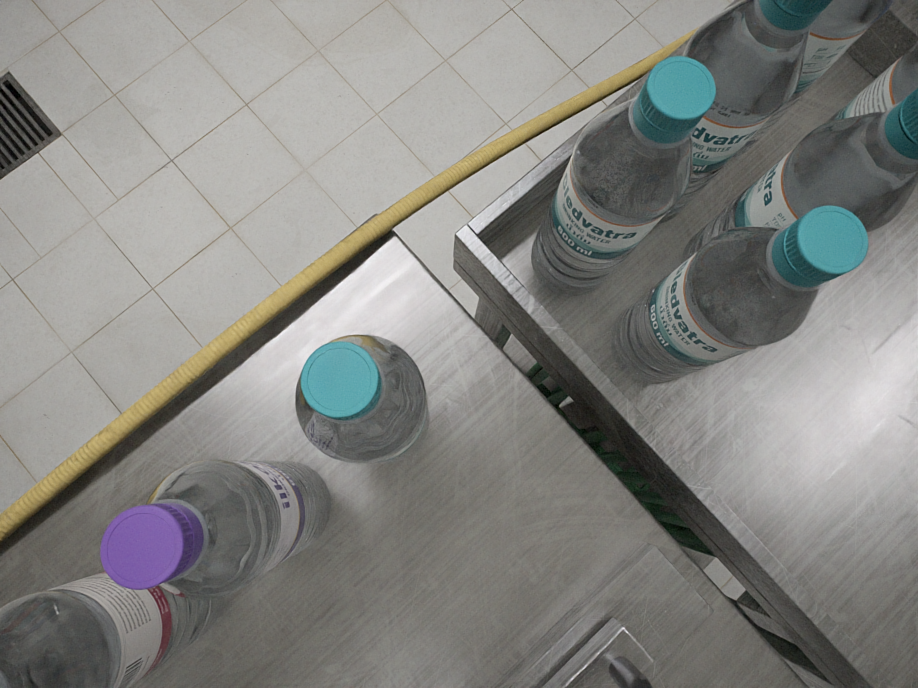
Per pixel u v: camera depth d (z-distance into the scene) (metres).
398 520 0.455
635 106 0.283
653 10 1.444
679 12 1.446
